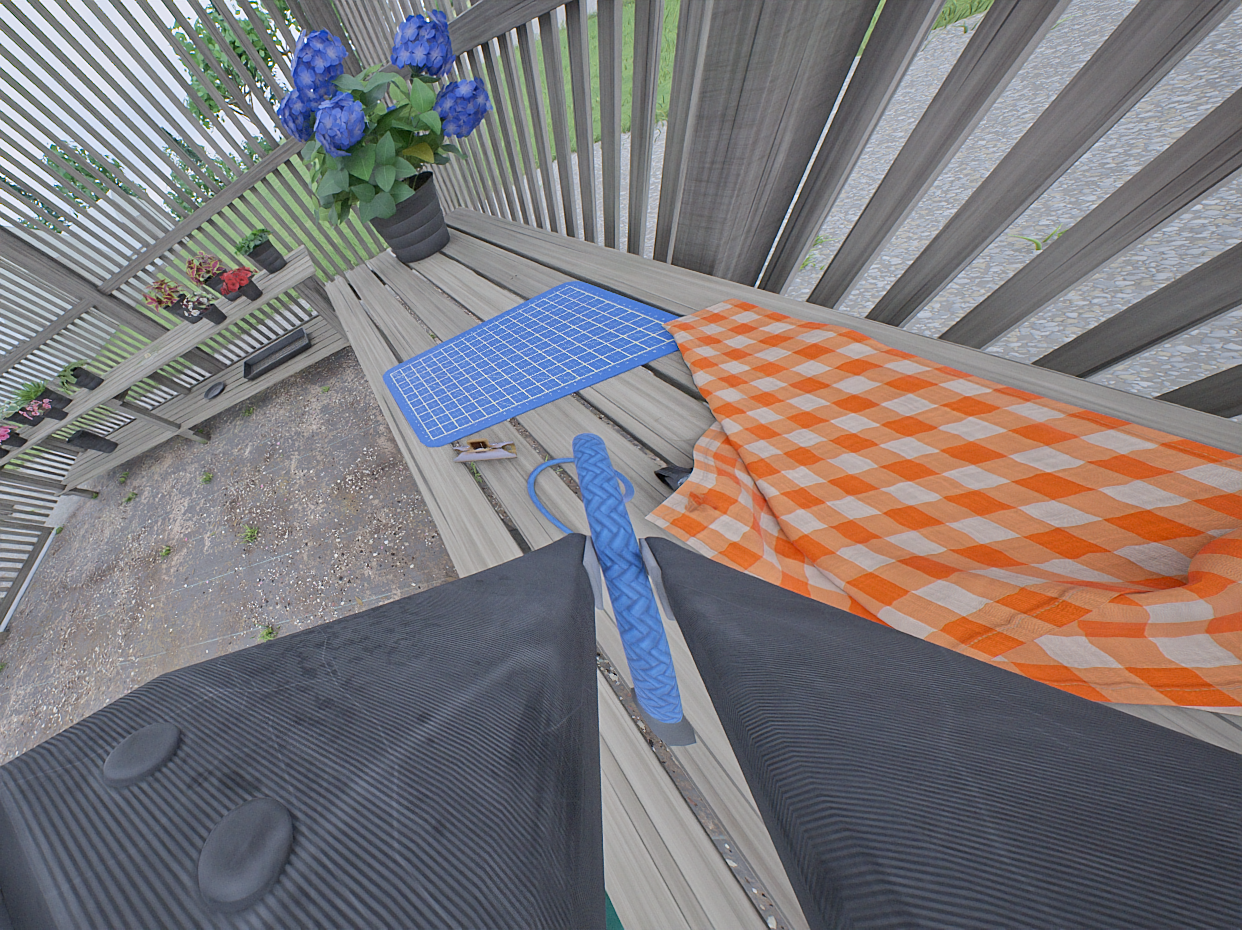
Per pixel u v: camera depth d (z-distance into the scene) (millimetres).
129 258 1991
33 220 1762
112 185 1699
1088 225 315
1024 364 301
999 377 303
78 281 1995
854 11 330
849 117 394
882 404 325
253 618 1347
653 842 245
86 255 1939
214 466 2230
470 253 917
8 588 2397
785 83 369
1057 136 300
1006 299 385
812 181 459
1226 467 227
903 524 276
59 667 1736
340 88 710
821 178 450
